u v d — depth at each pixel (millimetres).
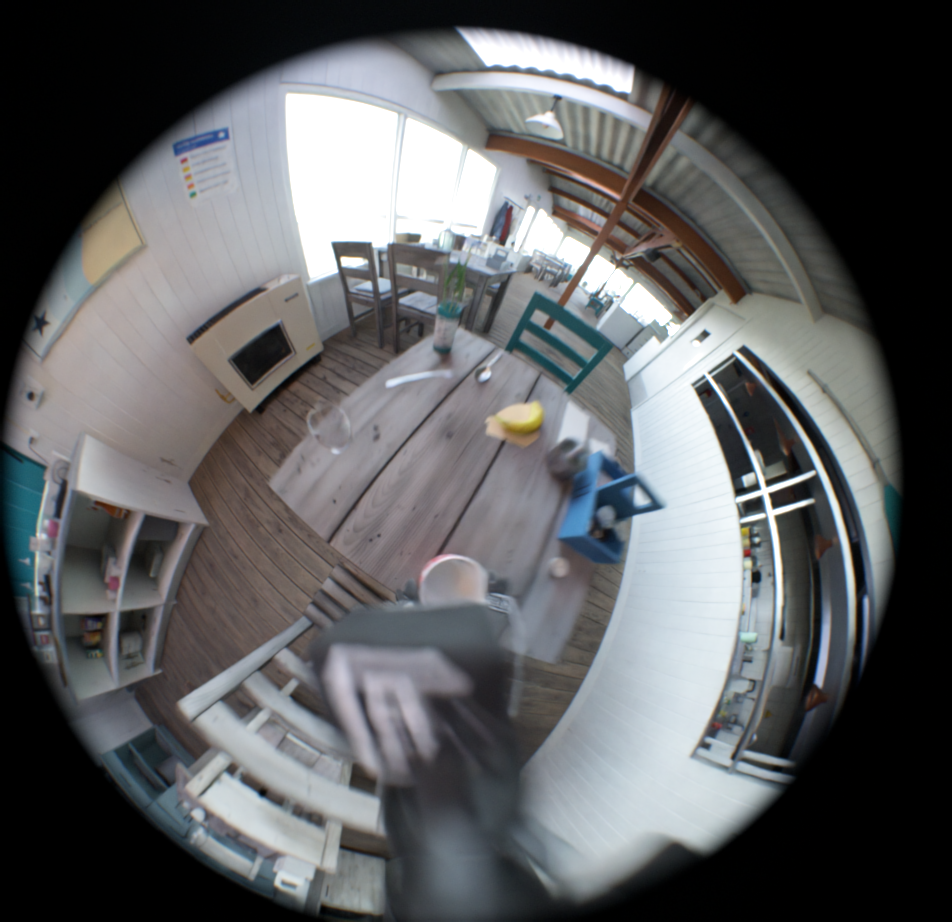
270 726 212
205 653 408
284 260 540
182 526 555
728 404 590
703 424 874
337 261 732
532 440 412
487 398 427
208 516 727
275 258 480
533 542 338
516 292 2702
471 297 1790
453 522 321
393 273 775
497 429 400
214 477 810
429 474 339
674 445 1187
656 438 1461
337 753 124
